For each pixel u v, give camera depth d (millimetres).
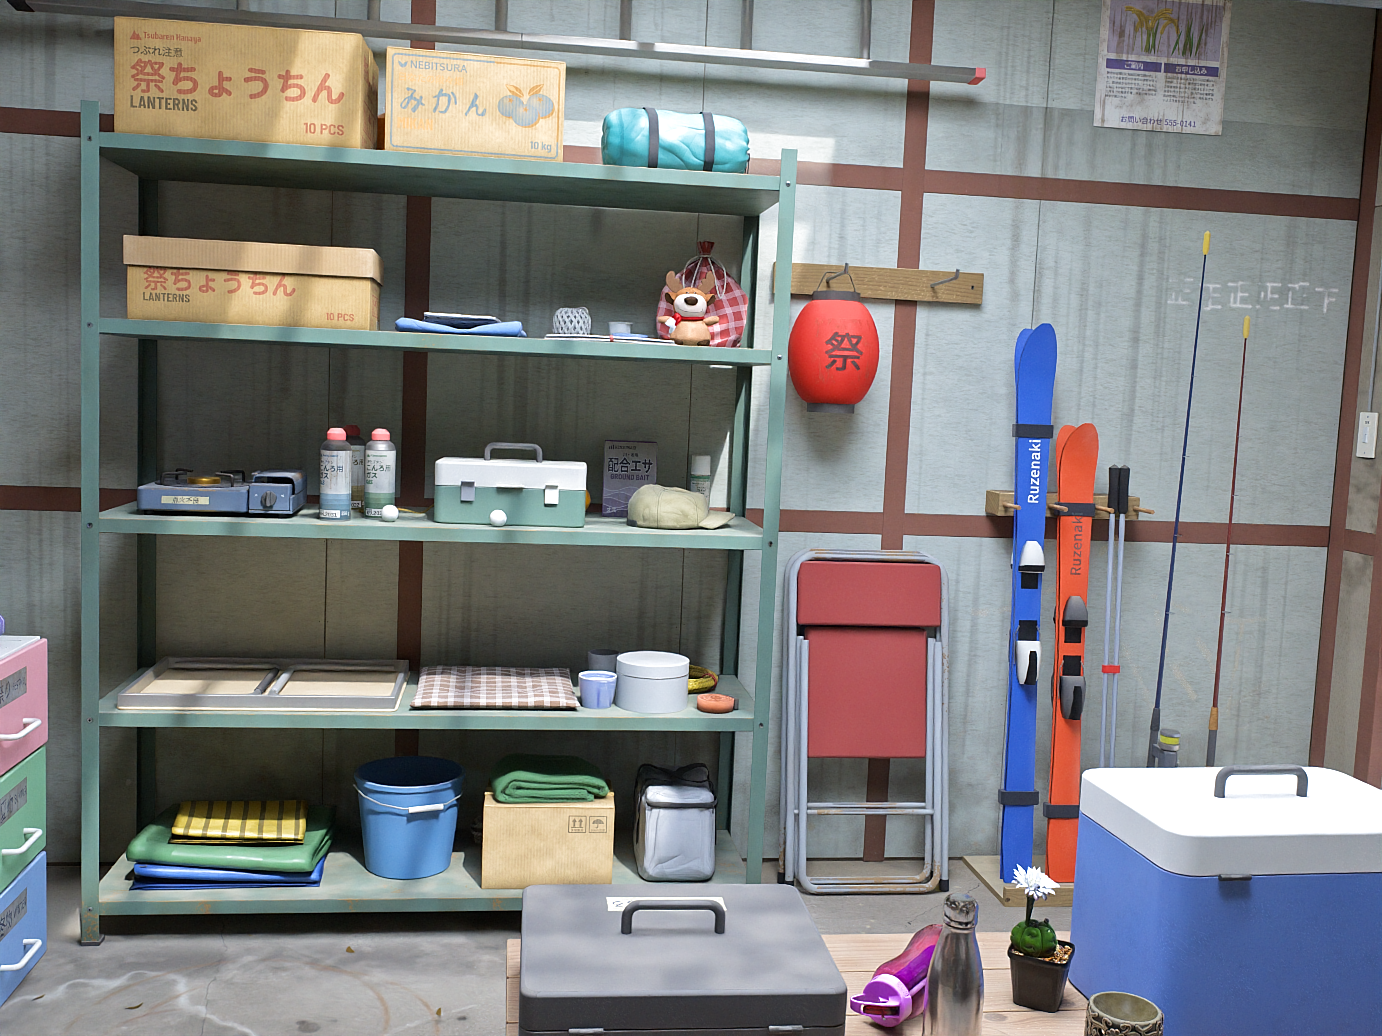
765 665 2960
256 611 3262
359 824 3350
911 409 3432
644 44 3138
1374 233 3478
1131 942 1652
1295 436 3583
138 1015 2534
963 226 3401
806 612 3352
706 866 3059
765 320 3358
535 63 2797
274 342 2881
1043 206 3424
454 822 3081
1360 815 1657
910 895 3314
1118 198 3447
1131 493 3537
